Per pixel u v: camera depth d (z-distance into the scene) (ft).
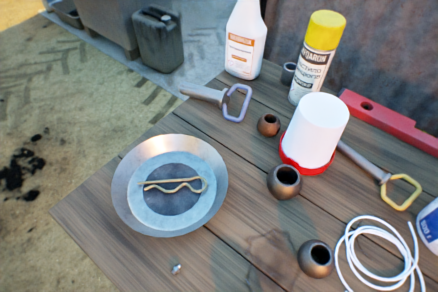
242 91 2.155
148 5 6.164
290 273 1.339
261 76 2.276
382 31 2.948
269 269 1.348
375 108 1.971
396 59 3.053
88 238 1.419
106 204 1.540
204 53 7.222
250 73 2.159
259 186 1.637
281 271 1.344
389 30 2.875
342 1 2.991
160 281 1.302
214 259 1.372
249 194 1.602
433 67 2.856
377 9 2.846
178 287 1.288
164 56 6.226
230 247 1.432
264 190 1.621
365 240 1.447
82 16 7.100
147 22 5.738
